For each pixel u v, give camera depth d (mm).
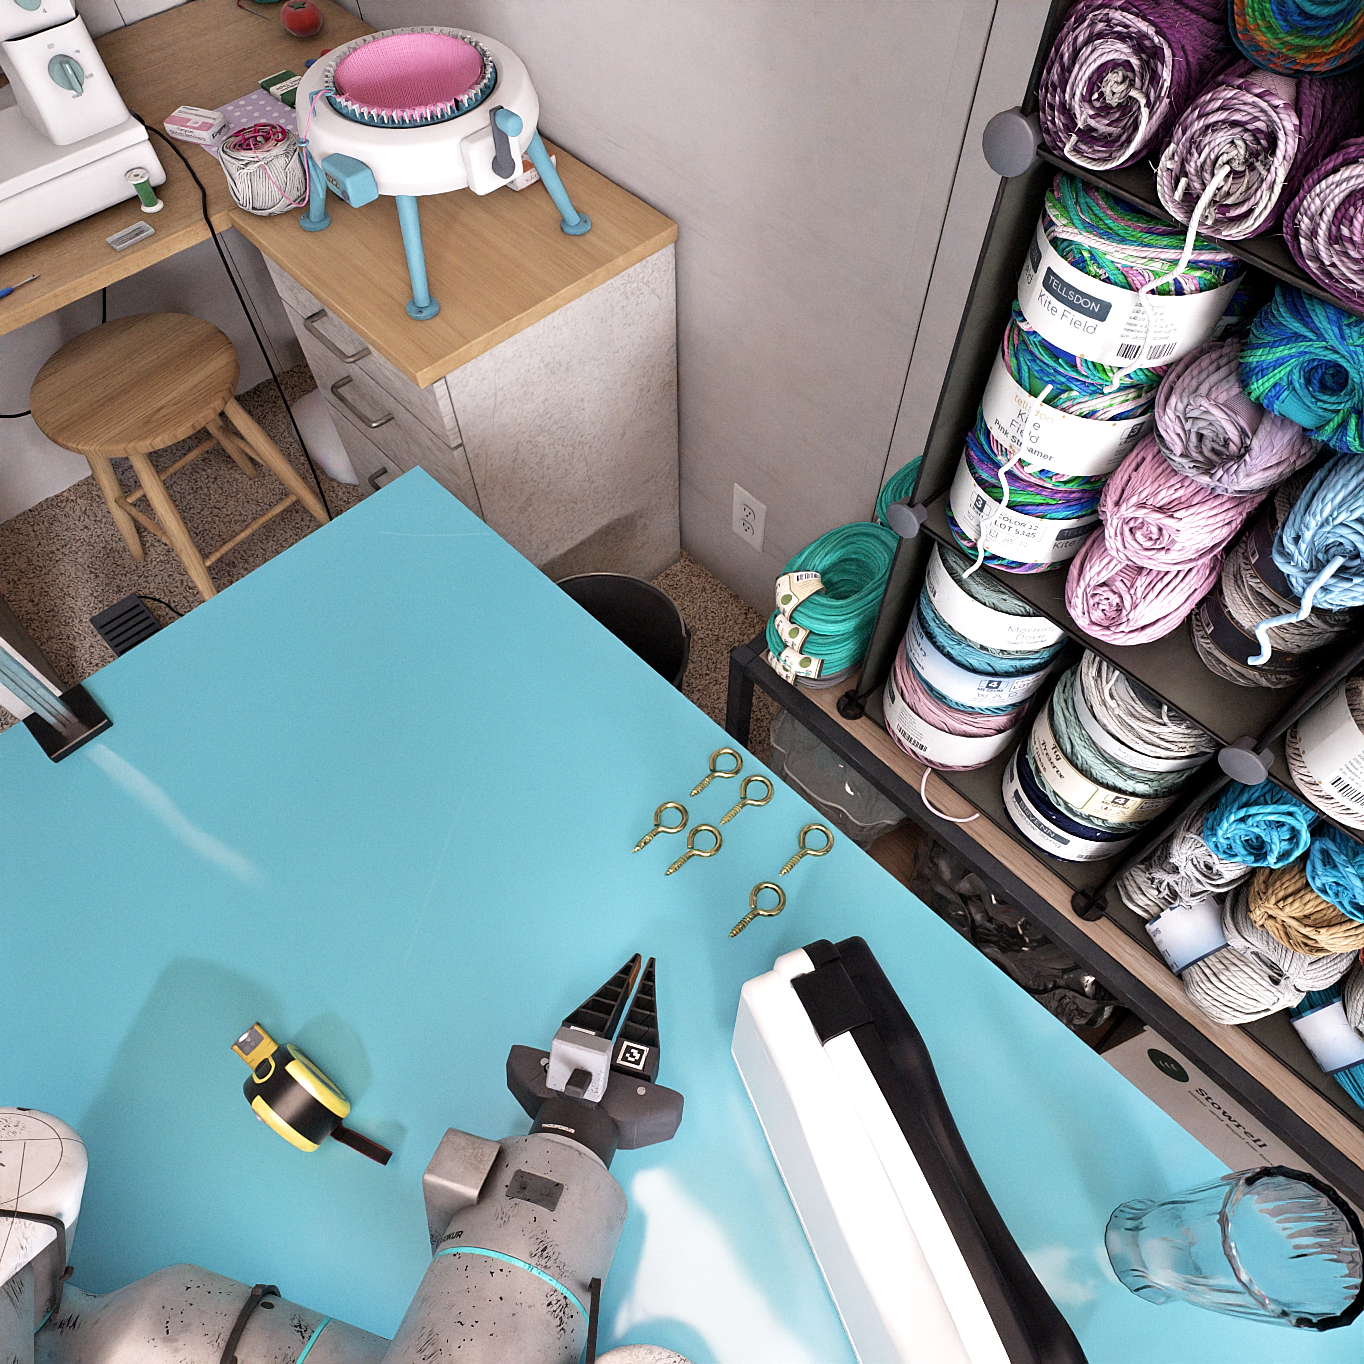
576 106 1375
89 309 1878
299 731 934
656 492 1740
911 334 1158
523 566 1037
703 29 1119
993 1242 522
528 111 1174
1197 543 599
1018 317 601
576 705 948
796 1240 712
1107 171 505
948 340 1127
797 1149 597
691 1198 727
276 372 2252
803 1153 579
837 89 1032
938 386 1183
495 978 811
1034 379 617
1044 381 610
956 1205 492
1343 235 435
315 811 890
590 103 1348
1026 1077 770
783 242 1232
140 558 1964
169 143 1404
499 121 1067
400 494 1090
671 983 809
